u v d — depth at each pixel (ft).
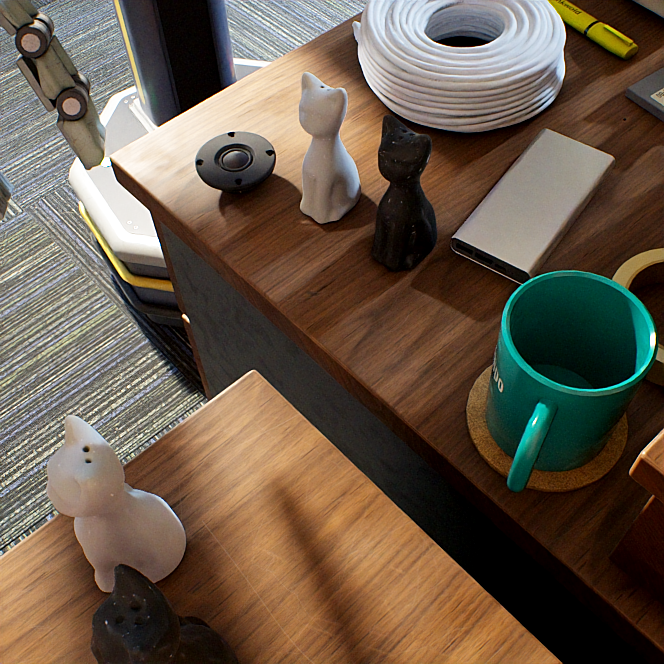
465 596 1.302
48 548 1.369
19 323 4.912
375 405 1.780
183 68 4.238
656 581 1.435
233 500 1.409
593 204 2.040
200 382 4.634
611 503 1.590
